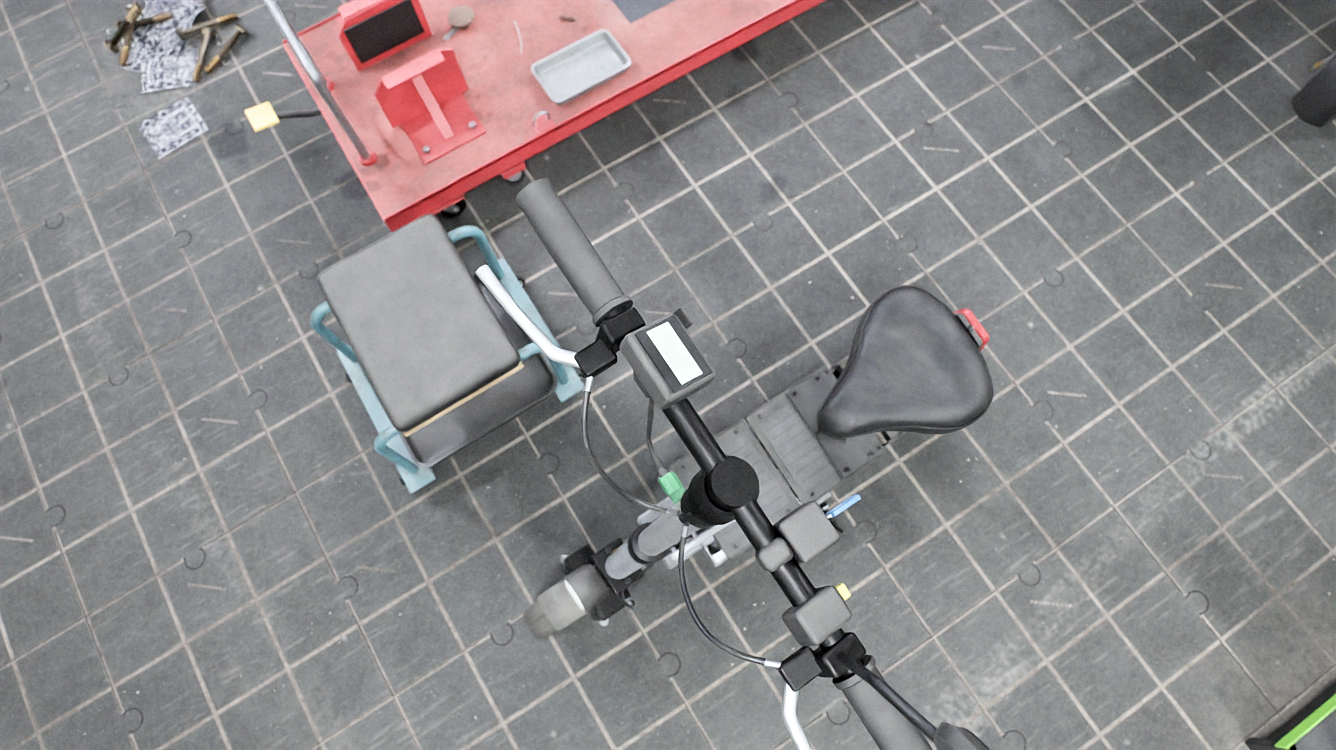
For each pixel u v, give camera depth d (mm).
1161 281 1842
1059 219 1896
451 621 1624
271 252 1896
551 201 629
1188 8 2092
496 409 1681
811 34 2077
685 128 1989
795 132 1981
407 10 1776
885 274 1856
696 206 1918
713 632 1611
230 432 1756
